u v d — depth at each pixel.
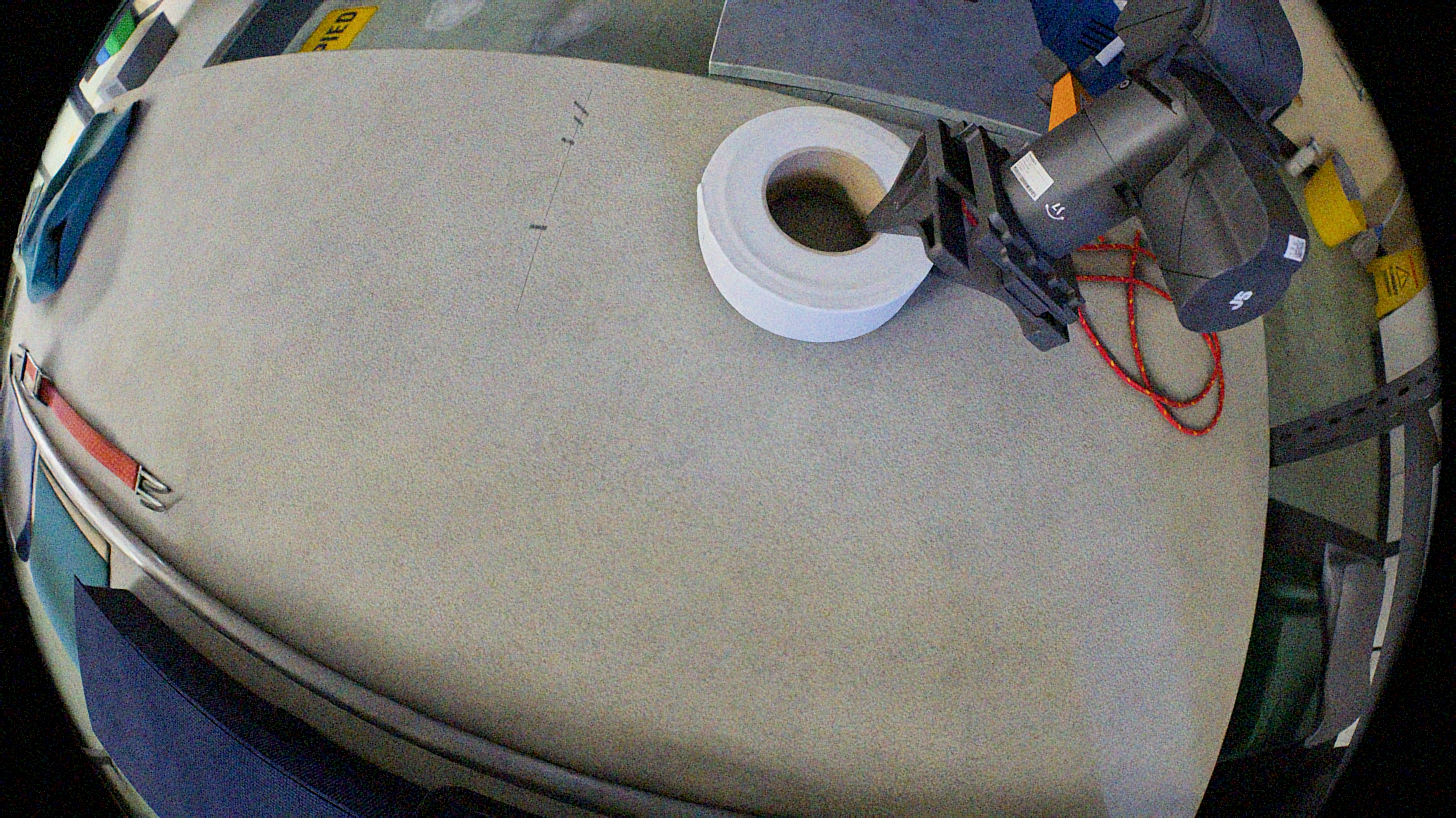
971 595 0.347
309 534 0.342
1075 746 0.321
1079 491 0.364
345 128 0.421
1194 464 0.371
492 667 0.328
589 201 0.404
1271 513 0.604
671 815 0.292
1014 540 0.356
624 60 1.336
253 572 0.332
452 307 0.382
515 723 0.321
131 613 0.281
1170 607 0.345
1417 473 0.195
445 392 0.368
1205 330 0.191
